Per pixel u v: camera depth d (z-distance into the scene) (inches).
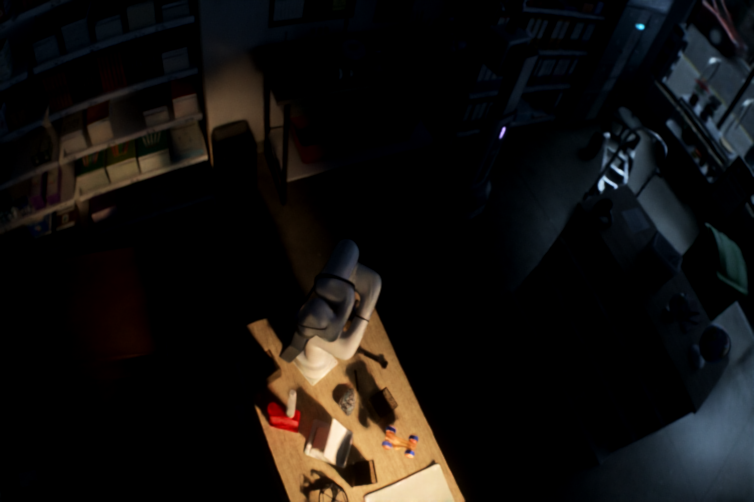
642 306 80.27
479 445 95.93
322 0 99.21
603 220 89.73
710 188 173.32
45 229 84.55
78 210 95.99
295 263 111.78
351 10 105.65
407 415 59.72
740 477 99.18
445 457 92.96
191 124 101.95
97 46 63.18
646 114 202.49
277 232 115.49
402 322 109.51
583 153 166.07
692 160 169.68
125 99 87.94
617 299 93.04
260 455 74.87
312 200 123.61
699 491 95.48
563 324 109.51
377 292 53.86
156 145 92.46
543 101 164.32
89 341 70.62
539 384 107.60
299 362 58.02
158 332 76.27
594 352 96.12
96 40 63.18
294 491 50.58
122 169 88.73
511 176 147.30
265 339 61.14
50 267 75.51
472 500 88.24
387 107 131.50
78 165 83.54
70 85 67.15
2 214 73.06
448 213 126.58
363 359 62.95
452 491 54.73
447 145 147.77
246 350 59.54
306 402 57.64
